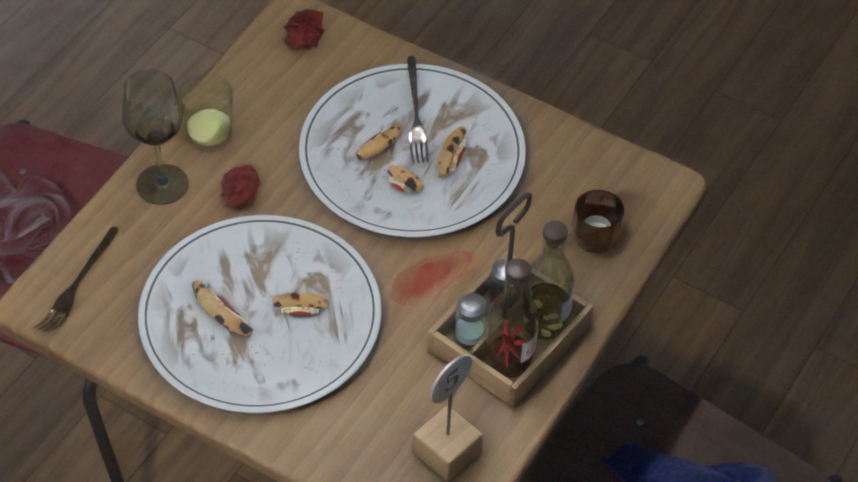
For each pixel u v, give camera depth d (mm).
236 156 2638
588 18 3855
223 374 2413
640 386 2788
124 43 3785
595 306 2497
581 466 2703
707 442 2731
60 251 2532
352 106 2686
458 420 2333
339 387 2412
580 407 2768
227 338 2447
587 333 2471
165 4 3852
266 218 2550
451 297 2501
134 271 2515
